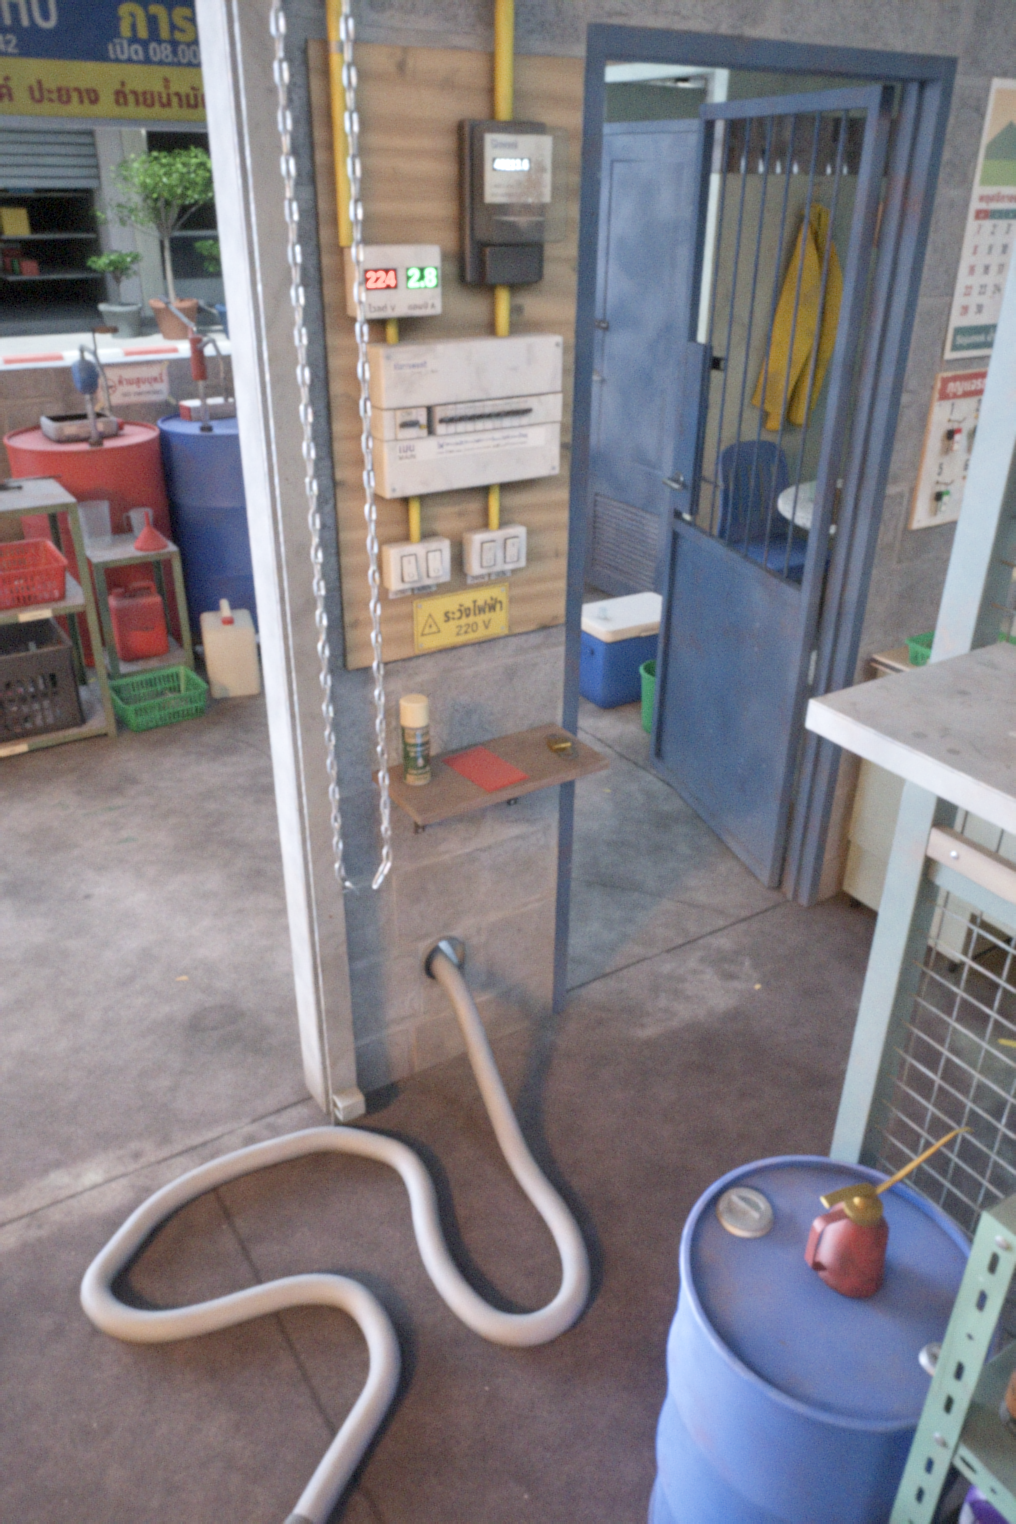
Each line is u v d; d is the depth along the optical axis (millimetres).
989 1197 2233
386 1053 2447
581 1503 1710
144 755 3878
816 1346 1315
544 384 1896
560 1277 2060
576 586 2204
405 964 2369
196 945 2931
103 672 3865
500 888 2430
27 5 3997
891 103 2279
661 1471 1551
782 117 4207
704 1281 1391
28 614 3655
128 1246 2062
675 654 3579
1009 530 1210
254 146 1522
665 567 3517
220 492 4548
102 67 4193
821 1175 1541
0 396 4466
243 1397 1852
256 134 1518
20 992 2756
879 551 2661
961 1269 1411
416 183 1700
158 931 2983
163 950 2910
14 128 12095
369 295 1674
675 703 3629
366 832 2168
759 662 3079
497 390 1852
